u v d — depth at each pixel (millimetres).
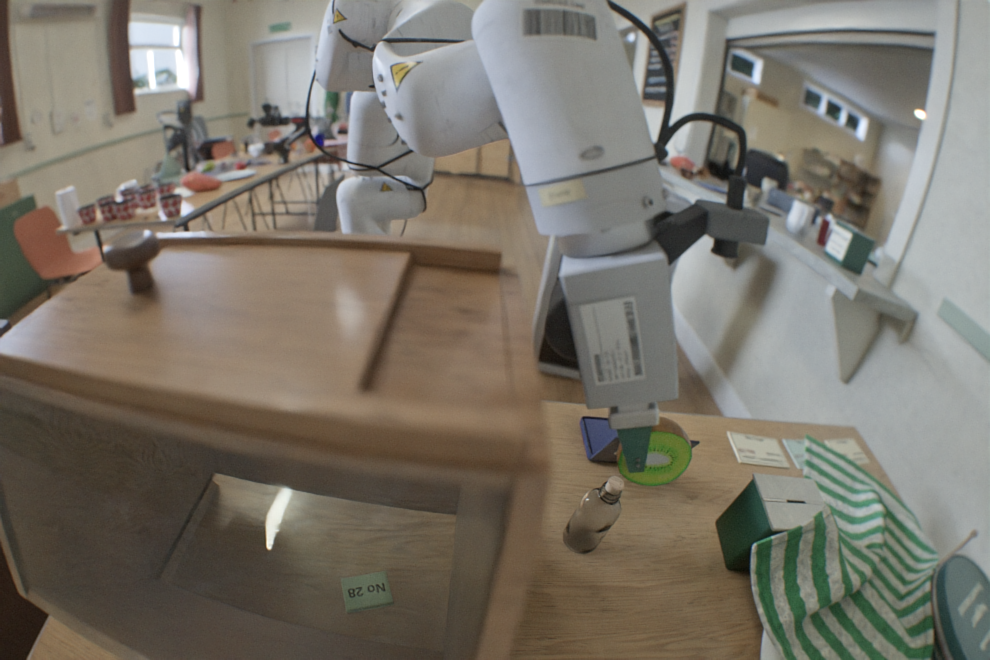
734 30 1326
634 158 157
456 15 277
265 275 161
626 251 184
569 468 450
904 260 600
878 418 697
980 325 347
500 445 91
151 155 3625
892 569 260
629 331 188
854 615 226
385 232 2798
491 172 5022
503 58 154
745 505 325
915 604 188
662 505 402
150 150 3585
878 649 182
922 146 442
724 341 1605
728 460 453
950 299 443
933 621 146
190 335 123
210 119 4493
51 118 2151
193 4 3202
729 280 1575
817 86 3567
